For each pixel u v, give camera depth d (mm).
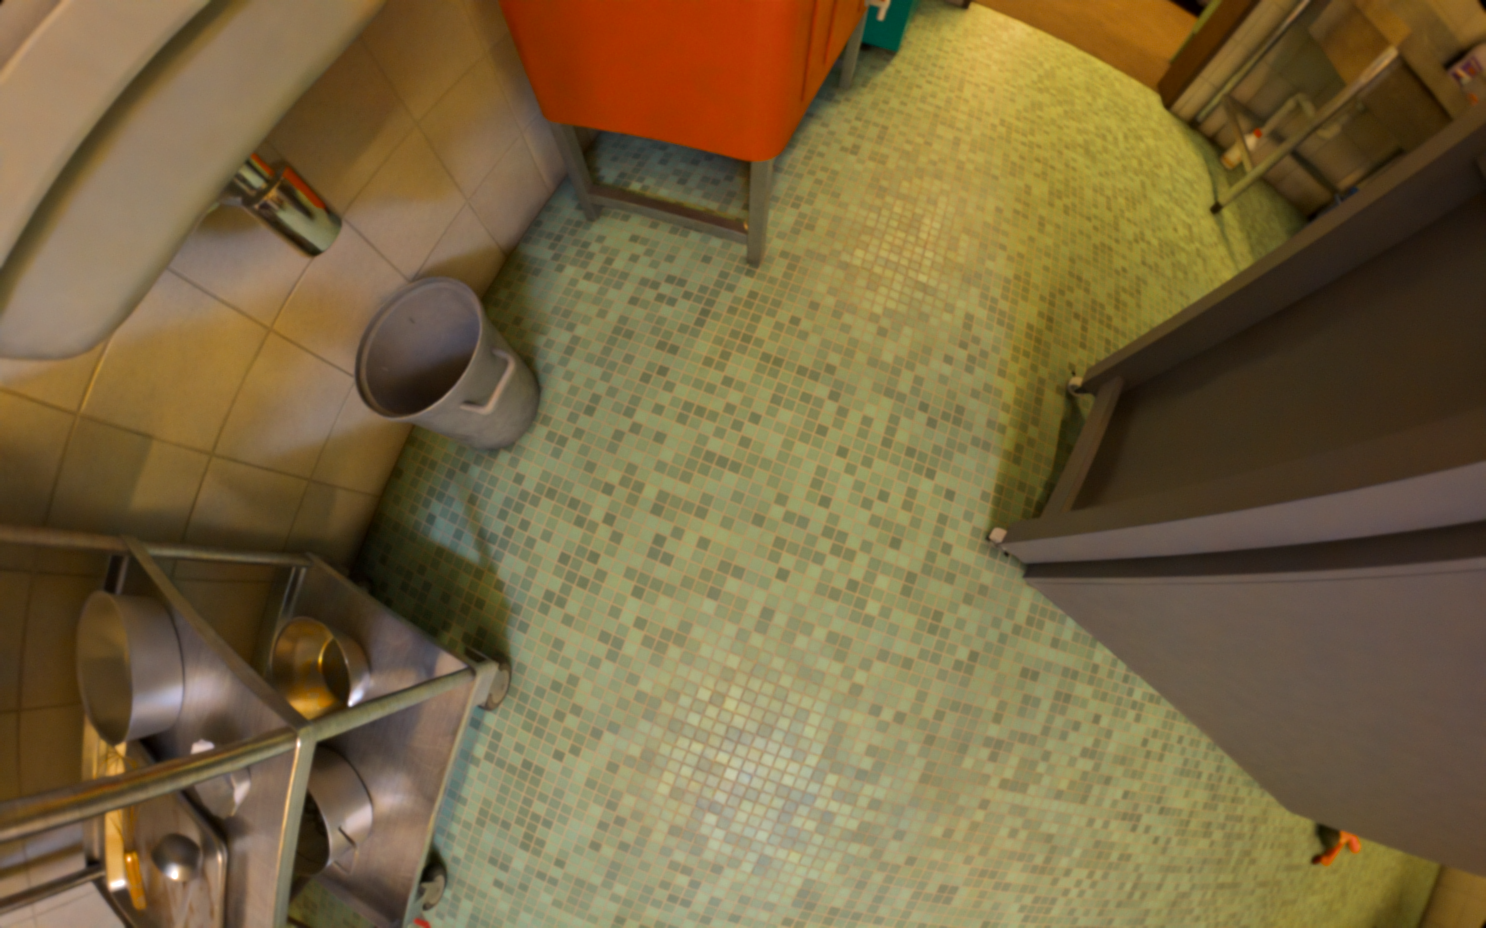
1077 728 744
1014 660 777
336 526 719
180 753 267
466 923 636
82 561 262
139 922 182
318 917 600
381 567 796
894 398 882
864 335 910
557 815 705
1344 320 296
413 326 682
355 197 521
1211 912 607
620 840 699
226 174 163
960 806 715
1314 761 401
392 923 492
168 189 130
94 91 63
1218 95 990
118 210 108
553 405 870
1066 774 723
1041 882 669
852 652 782
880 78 1104
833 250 954
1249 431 403
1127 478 621
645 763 734
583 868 682
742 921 663
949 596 803
